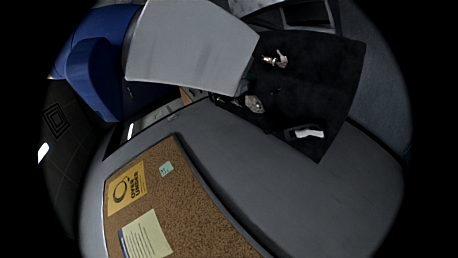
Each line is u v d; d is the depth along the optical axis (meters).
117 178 0.469
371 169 0.250
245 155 0.523
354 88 0.135
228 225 0.295
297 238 0.219
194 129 0.741
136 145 0.720
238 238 0.257
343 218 0.192
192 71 0.059
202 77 0.065
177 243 0.247
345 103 0.177
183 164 0.513
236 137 0.624
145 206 0.351
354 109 0.502
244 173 0.453
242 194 0.386
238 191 0.398
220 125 0.730
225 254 0.219
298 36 0.180
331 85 0.191
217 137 0.646
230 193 0.396
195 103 1.089
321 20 0.244
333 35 0.102
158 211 0.338
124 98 1.170
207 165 0.510
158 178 0.463
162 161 0.543
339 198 0.257
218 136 0.651
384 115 0.235
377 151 0.289
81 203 0.267
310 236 0.206
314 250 0.161
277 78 0.331
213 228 0.291
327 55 0.153
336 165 0.367
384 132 0.264
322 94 0.229
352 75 0.123
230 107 0.687
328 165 0.382
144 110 1.528
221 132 0.675
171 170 0.493
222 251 0.228
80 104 0.653
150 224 0.291
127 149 0.703
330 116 0.238
